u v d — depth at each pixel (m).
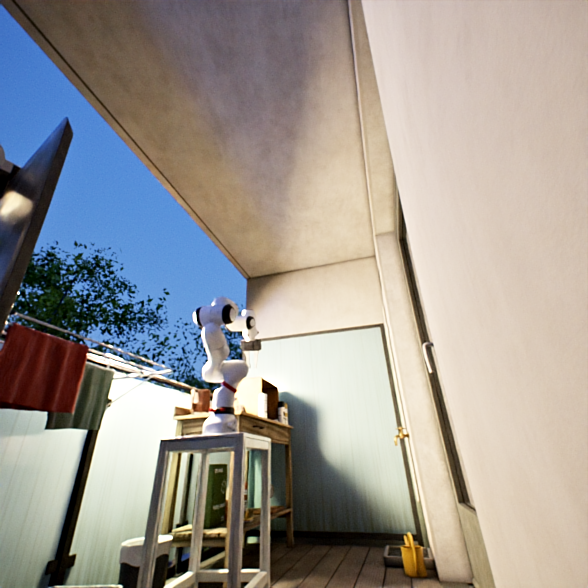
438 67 0.268
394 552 2.348
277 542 3.024
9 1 1.779
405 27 0.377
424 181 0.381
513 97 0.156
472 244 0.242
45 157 0.322
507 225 0.180
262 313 4.021
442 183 0.301
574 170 0.120
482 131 0.196
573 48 0.113
